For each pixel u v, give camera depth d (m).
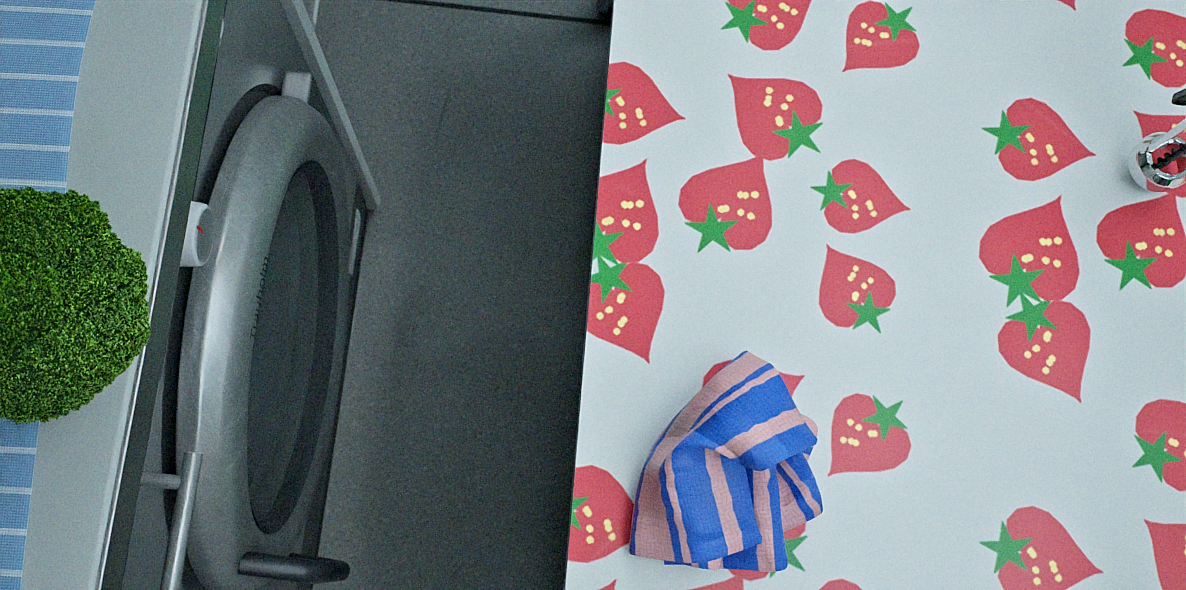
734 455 0.642
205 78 0.694
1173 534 0.718
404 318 1.592
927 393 0.731
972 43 0.786
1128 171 0.770
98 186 0.655
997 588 0.706
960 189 0.762
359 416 1.559
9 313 0.516
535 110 1.668
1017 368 0.737
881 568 0.706
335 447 1.549
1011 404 0.732
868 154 0.765
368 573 1.514
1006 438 0.727
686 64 0.774
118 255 0.564
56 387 0.547
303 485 1.124
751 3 0.786
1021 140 0.772
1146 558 0.714
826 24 0.785
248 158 0.865
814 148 0.765
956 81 0.779
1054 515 0.717
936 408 0.729
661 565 0.701
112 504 0.618
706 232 0.749
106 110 0.665
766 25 0.783
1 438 0.620
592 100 1.675
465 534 1.530
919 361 0.735
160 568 0.837
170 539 0.728
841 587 0.702
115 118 0.664
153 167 0.658
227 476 0.840
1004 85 0.780
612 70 0.771
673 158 0.759
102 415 0.626
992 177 0.765
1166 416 0.734
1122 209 0.764
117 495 0.620
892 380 0.732
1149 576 0.711
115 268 0.564
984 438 0.726
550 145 1.657
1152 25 0.794
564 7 1.705
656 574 0.699
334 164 1.083
